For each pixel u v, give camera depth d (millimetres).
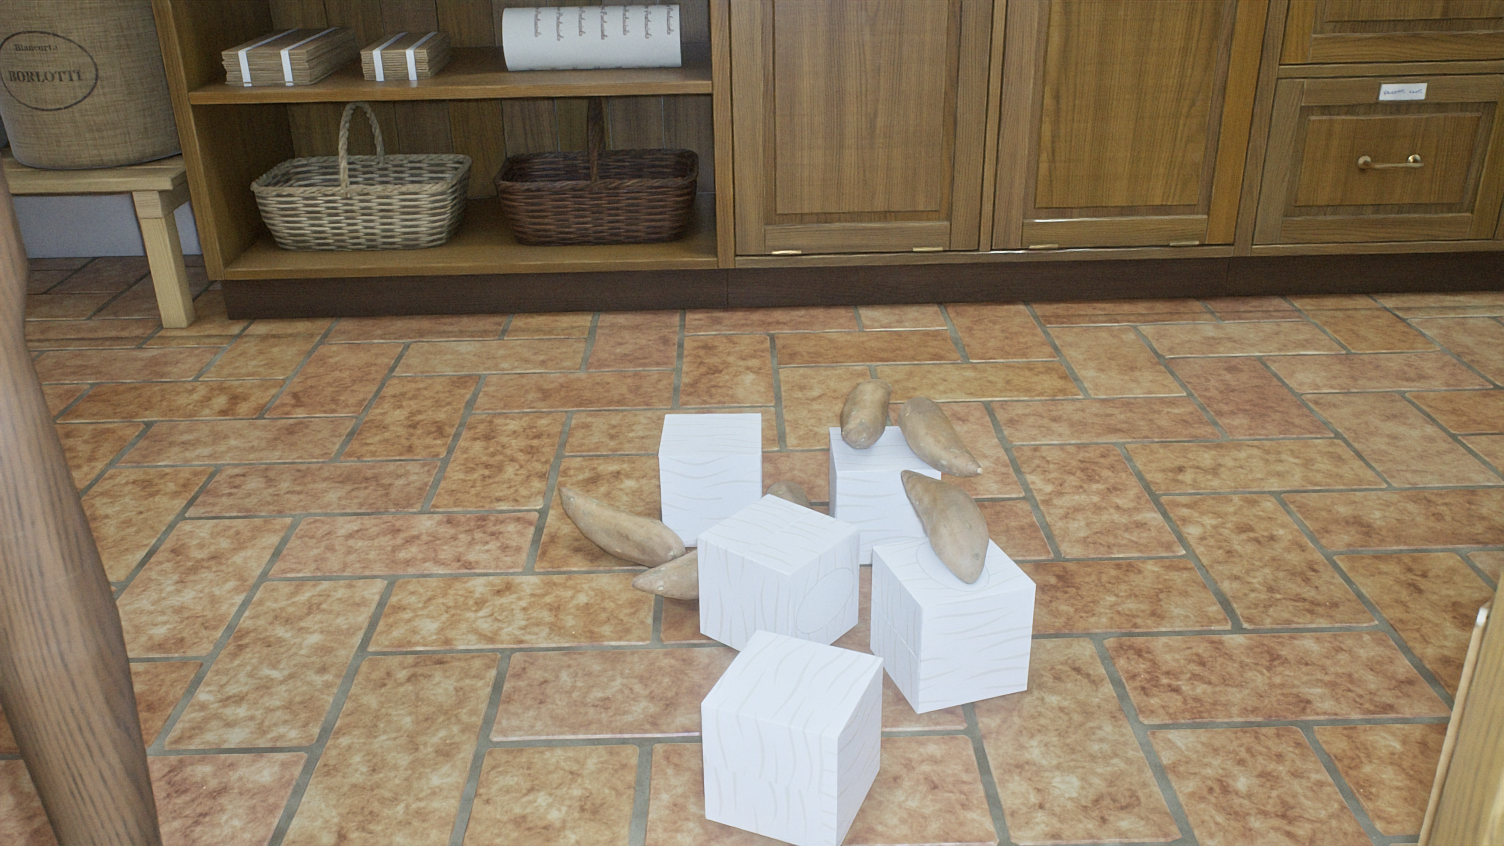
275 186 2362
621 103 2548
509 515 1609
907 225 2196
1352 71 2099
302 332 2233
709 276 2280
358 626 1385
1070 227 2202
